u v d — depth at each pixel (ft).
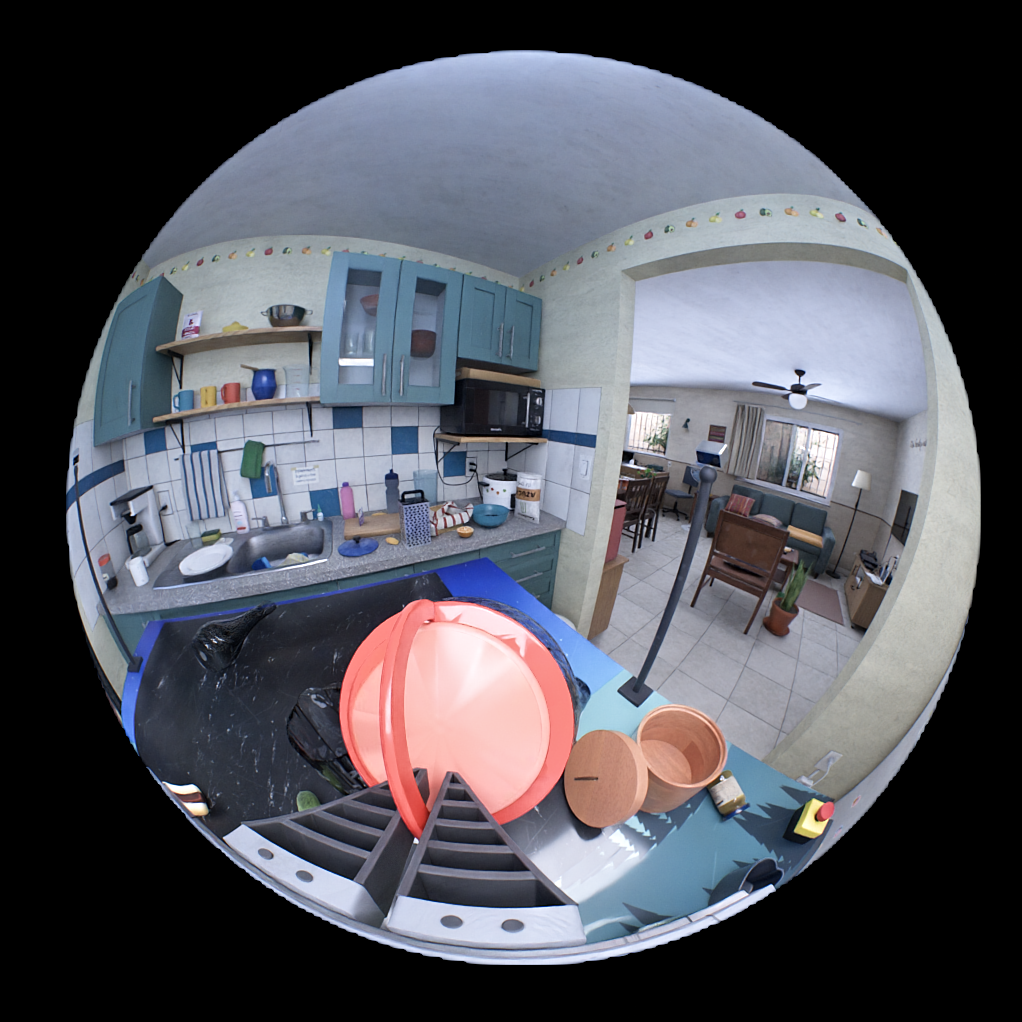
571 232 3.079
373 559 2.997
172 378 1.842
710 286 3.718
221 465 2.719
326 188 1.537
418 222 2.770
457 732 0.328
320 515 3.846
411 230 2.948
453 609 0.462
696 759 1.021
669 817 0.799
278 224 1.813
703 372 10.103
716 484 13.713
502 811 0.289
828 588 7.174
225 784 0.484
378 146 1.133
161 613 1.387
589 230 2.967
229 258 1.705
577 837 0.768
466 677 0.370
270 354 2.819
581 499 4.400
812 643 4.810
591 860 0.642
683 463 15.213
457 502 5.358
